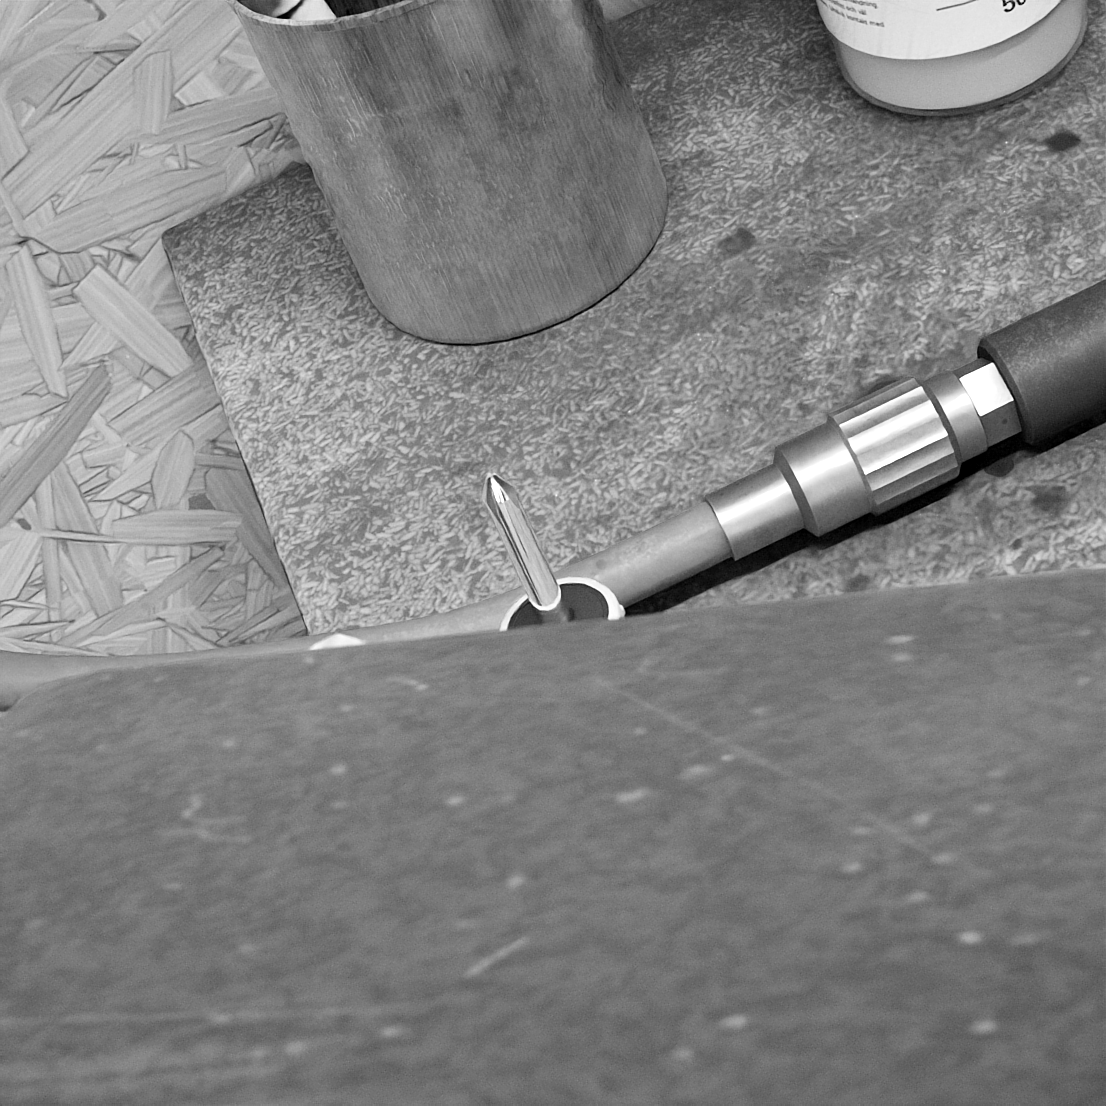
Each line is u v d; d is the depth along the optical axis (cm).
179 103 70.1
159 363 75.0
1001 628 5.8
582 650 6.0
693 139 67.1
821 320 60.7
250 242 70.0
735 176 65.5
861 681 5.6
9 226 70.8
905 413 54.3
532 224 61.5
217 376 66.4
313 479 62.4
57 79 68.5
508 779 5.2
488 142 59.6
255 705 5.9
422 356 64.3
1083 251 59.6
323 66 58.4
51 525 77.3
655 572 54.6
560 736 5.4
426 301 63.2
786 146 65.7
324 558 60.3
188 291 69.3
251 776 5.4
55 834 5.2
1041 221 60.8
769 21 69.8
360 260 64.0
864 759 5.1
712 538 54.6
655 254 64.3
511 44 58.5
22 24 67.2
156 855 5.0
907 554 54.8
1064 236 60.2
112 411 75.5
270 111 71.2
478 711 5.7
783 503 54.5
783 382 59.6
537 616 48.1
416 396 63.3
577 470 59.7
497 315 63.0
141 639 81.0
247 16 58.5
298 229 69.7
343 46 57.7
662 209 64.7
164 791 5.4
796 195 64.2
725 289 62.5
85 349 73.9
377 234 62.3
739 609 6.3
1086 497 54.3
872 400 54.8
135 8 68.0
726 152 66.3
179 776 5.5
